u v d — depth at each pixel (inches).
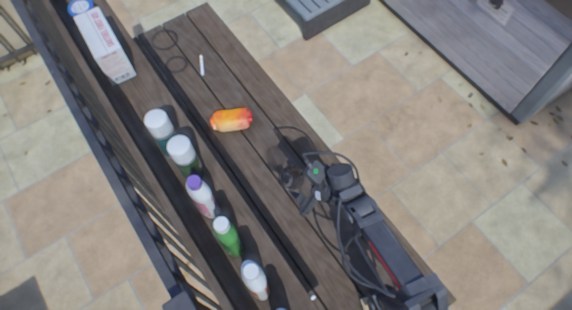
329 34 113.74
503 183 93.48
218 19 69.52
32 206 92.38
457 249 86.97
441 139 98.65
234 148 58.56
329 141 98.80
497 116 101.34
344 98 104.26
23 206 92.40
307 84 106.35
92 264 86.48
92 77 39.13
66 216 91.24
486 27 90.89
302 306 35.63
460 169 95.15
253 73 64.43
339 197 38.46
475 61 99.00
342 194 38.41
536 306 81.74
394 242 35.42
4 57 104.08
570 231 88.36
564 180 93.63
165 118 37.01
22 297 83.70
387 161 96.24
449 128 99.97
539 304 81.91
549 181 93.56
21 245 88.53
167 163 41.88
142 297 83.44
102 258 87.02
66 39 41.28
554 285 83.48
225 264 37.30
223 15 117.30
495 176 94.27
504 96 97.15
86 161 97.21
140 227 39.62
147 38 67.83
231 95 62.63
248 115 58.73
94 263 86.57
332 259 51.44
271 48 111.78
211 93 62.85
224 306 29.85
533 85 88.59
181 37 67.85
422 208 91.03
